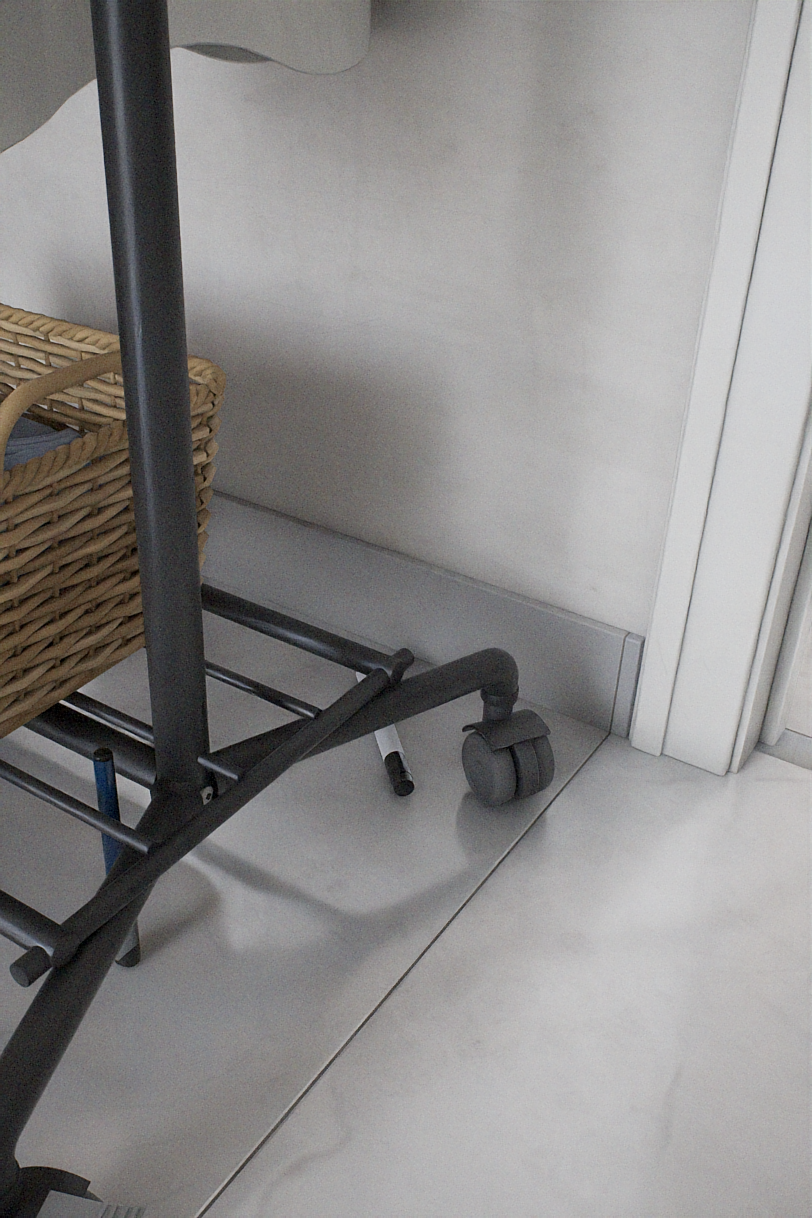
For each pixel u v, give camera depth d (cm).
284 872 71.9
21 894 69.6
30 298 100.3
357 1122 57.7
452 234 76.3
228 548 98.5
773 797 79.7
